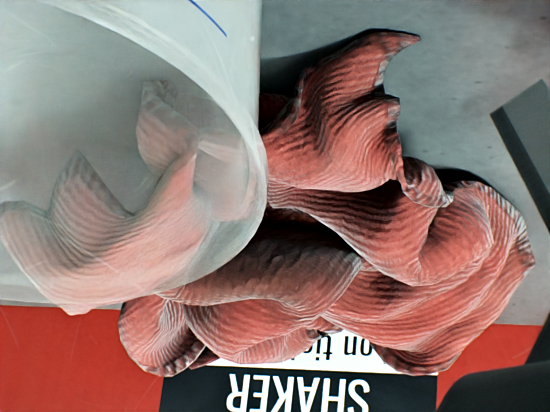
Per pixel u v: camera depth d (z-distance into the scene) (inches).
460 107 15.22
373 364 21.33
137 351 17.71
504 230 16.59
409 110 15.37
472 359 21.18
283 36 14.47
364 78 14.26
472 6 13.73
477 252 15.63
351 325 17.84
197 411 21.29
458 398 3.67
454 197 15.83
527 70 14.52
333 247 16.80
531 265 17.24
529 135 5.30
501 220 16.52
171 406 21.39
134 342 17.55
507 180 16.39
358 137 14.06
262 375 21.47
